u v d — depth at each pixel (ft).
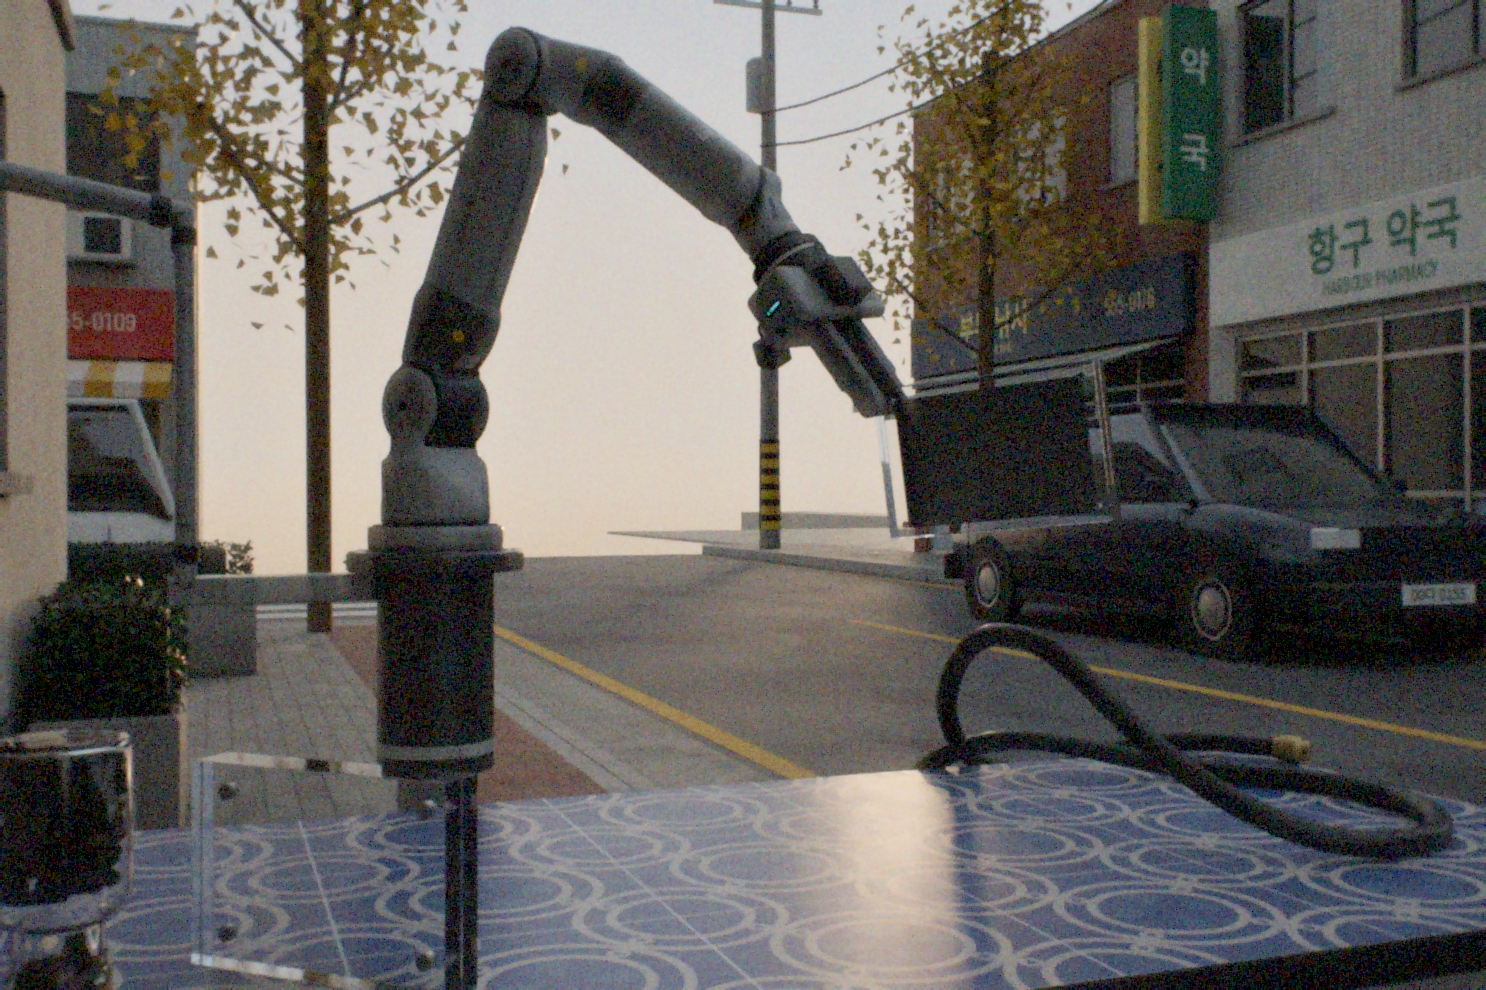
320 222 35.111
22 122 13.203
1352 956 2.510
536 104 4.442
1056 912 2.705
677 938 2.551
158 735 12.570
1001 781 3.928
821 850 3.174
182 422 4.420
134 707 12.770
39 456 14.345
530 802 3.678
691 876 2.962
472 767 4.583
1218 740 4.282
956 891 2.847
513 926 2.626
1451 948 2.585
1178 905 2.751
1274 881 2.922
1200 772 3.132
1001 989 2.288
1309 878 2.945
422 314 4.615
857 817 3.496
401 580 4.536
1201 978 2.402
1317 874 2.976
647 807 3.614
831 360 3.824
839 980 2.330
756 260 3.985
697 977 2.346
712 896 2.815
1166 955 2.456
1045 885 2.890
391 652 4.556
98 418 28.842
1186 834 3.320
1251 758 4.266
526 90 4.374
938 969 2.383
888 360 3.904
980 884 2.898
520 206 4.507
